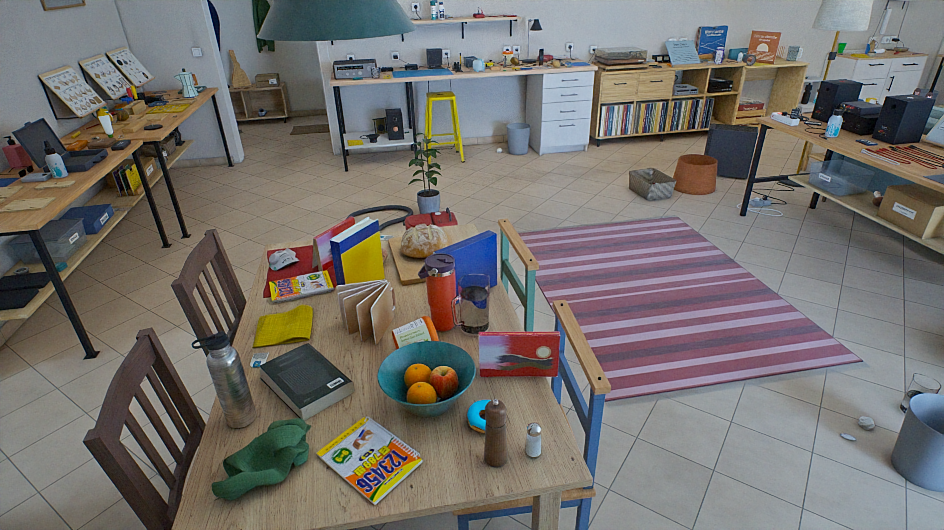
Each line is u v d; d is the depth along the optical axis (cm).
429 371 141.3
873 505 196.0
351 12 115.5
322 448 128.0
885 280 330.3
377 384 148.6
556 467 122.6
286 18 116.1
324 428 134.9
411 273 197.4
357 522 112.4
